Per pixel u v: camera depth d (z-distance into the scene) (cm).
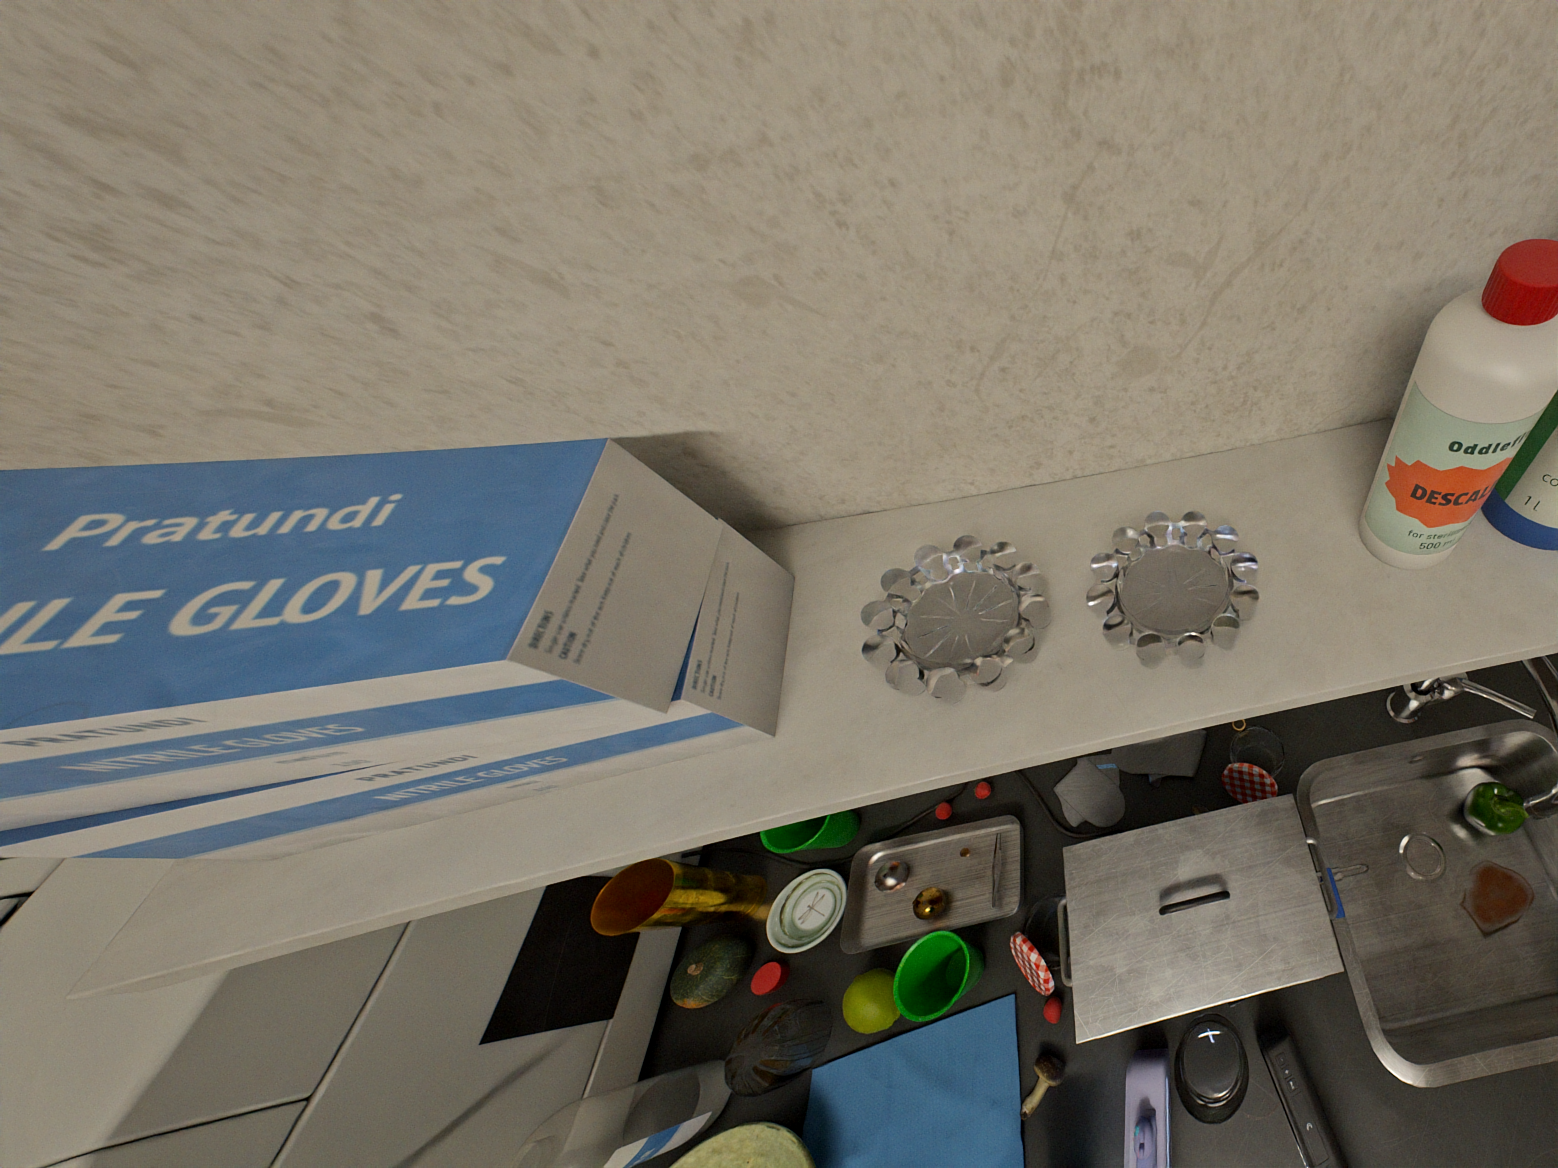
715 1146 68.3
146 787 27.6
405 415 33.6
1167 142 28.5
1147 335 36.5
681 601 31.6
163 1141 47.4
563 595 26.2
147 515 27.6
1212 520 42.8
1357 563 40.5
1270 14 25.9
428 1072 57.9
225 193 26.2
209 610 25.4
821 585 41.2
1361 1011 74.3
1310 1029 73.7
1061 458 43.6
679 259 29.1
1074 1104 71.3
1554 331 26.5
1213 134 28.7
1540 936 93.1
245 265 28.0
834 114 25.7
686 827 33.6
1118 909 62.5
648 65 24.1
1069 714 35.8
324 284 28.7
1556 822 92.3
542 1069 65.1
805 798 34.0
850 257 30.0
